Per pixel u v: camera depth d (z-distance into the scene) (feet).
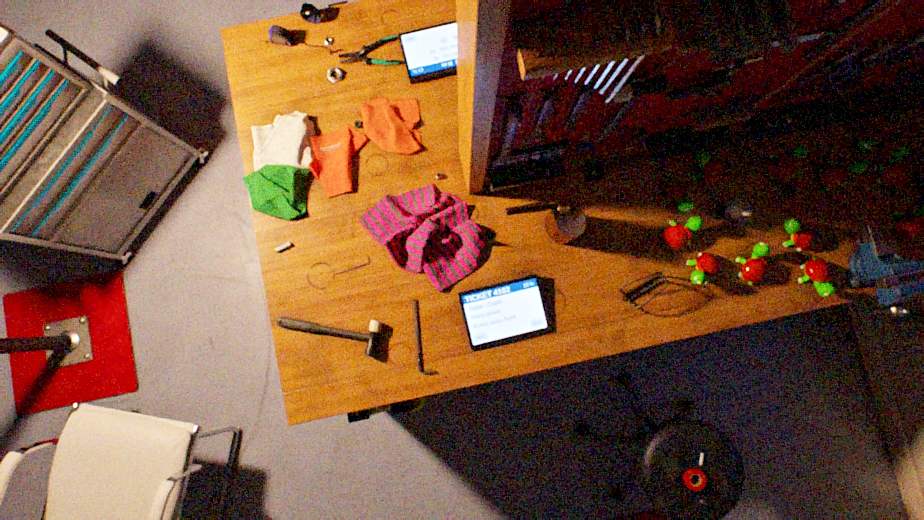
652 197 5.419
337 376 5.202
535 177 4.985
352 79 5.555
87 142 6.141
